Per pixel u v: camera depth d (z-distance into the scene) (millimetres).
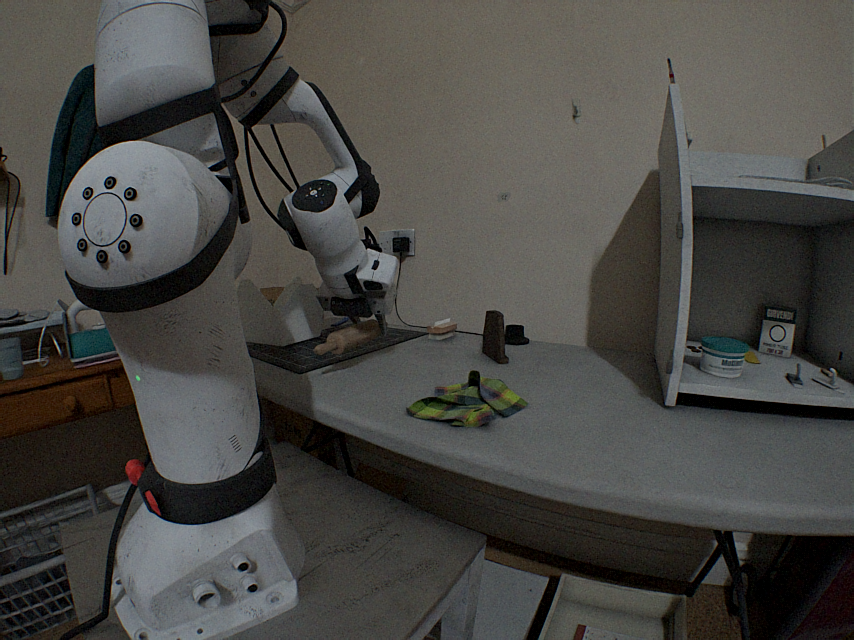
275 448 528
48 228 687
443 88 959
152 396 198
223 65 338
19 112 503
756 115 506
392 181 1113
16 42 395
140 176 128
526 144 856
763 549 556
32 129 561
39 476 642
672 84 348
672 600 562
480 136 923
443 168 1004
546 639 601
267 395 578
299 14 1287
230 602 215
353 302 594
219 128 218
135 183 126
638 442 351
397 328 1075
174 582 181
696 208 509
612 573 801
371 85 1107
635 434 370
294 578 262
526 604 716
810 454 232
